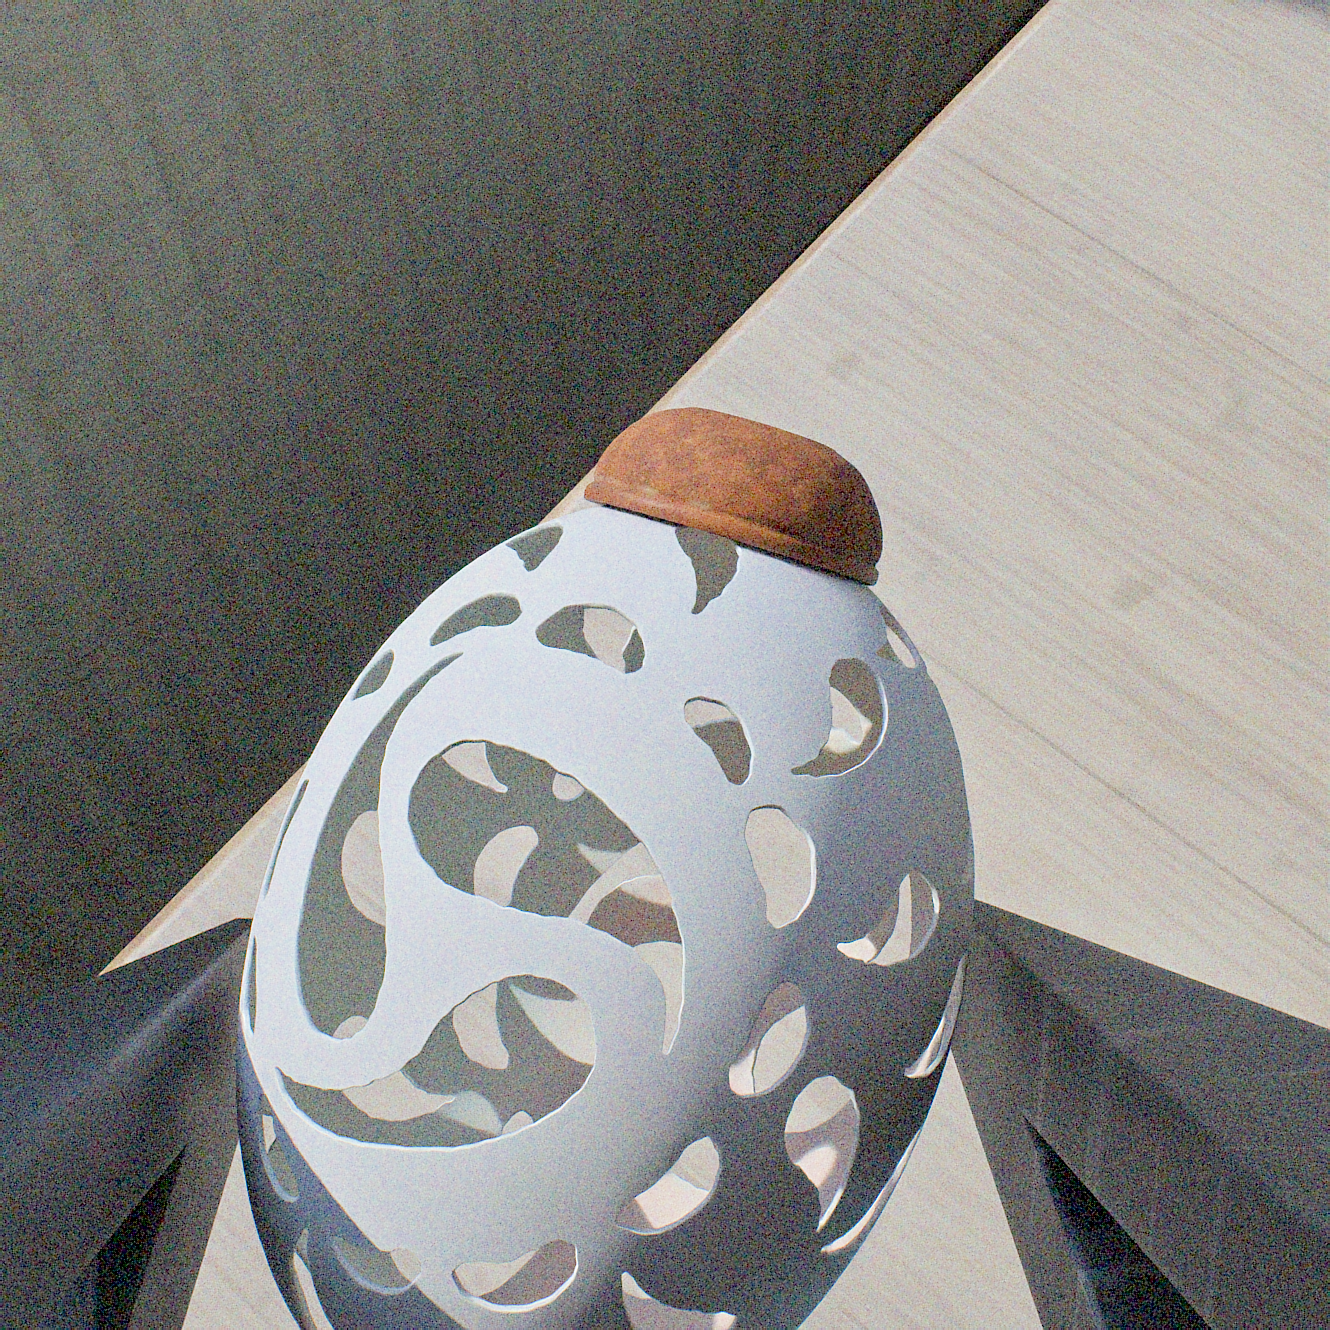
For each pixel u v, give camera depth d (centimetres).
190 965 12.6
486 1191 10.9
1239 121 39.3
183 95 59.2
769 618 11.9
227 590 79.2
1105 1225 11.8
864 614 12.4
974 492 35.0
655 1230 11.0
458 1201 10.9
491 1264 28.5
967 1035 13.7
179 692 81.0
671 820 11.1
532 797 15.0
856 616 12.3
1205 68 40.0
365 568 89.0
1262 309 37.0
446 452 87.9
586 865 15.2
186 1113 12.2
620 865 31.5
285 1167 13.3
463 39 71.2
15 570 66.2
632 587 11.9
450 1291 11.1
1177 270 37.5
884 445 35.5
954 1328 28.2
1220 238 37.8
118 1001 11.9
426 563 94.3
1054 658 33.4
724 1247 11.1
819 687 11.7
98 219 59.1
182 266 64.9
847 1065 11.3
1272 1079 10.2
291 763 92.8
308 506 80.1
